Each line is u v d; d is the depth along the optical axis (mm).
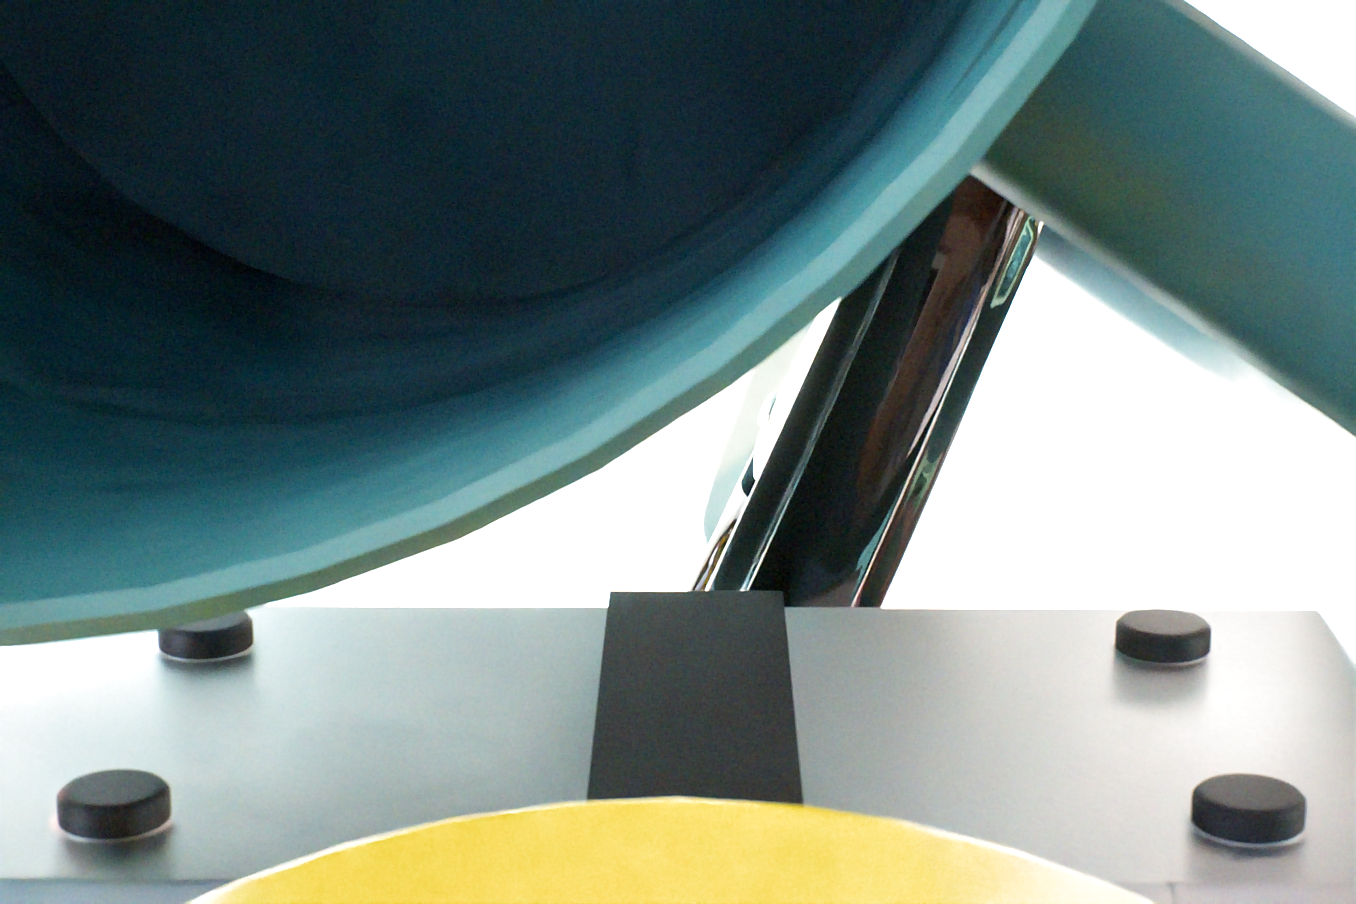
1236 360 242
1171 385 308
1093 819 149
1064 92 132
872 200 122
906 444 203
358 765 156
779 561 199
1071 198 134
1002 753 158
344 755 158
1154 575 310
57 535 143
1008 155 134
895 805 151
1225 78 132
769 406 284
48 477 163
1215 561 309
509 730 162
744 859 104
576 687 169
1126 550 310
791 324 120
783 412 277
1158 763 157
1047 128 132
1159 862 144
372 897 104
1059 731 162
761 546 204
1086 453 309
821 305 120
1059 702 167
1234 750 159
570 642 177
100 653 175
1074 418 309
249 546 129
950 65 157
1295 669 172
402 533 122
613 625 177
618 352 167
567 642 177
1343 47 304
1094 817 149
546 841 106
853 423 202
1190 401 308
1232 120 131
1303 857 144
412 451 157
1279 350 134
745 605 181
